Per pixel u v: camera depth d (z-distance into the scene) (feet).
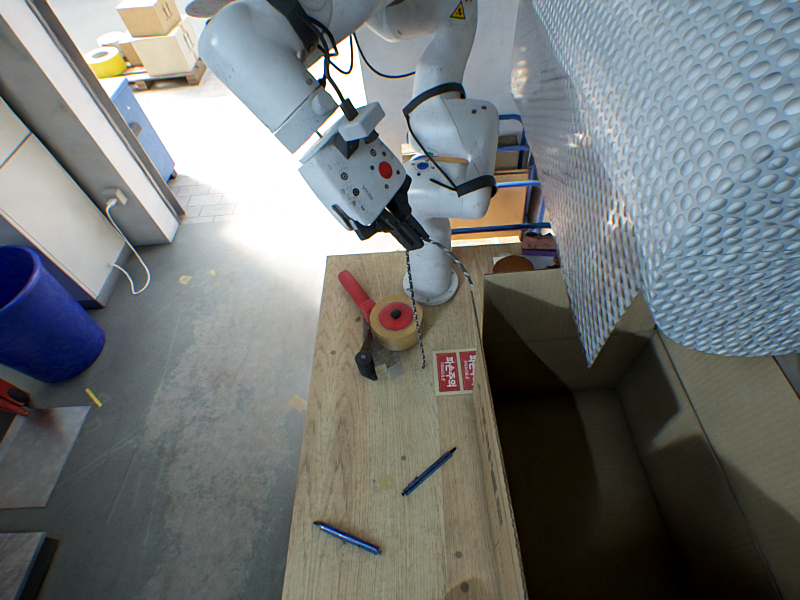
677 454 2.003
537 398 2.626
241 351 6.271
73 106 5.773
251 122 9.972
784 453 1.446
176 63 10.890
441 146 2.425
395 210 1.801
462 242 5.393
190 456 5.408
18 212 5.595
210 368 6.144
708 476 1.786
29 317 5.297
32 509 5.183
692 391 1.853
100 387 6.109
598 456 2.398
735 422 1.638
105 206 7.073
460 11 2.245
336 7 1.821
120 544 4.872
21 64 5.277
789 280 0.916
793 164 0.680
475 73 5.455
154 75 11.097
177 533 4.891
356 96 10.274
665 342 2.023
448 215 2.461
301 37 1.441
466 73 5.454
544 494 2.306
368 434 2.596
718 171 0.732
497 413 2.591
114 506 5.124
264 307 6.718
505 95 5.691
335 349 2.968
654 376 2.140
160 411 5.810
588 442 2.446
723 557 1.736
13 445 5.672
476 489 2.364
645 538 2.152
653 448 2.220
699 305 0.984
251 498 5.049
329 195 1.583
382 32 2.432
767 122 0.674
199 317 6.707
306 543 2.276
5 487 5.349
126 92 7.502
